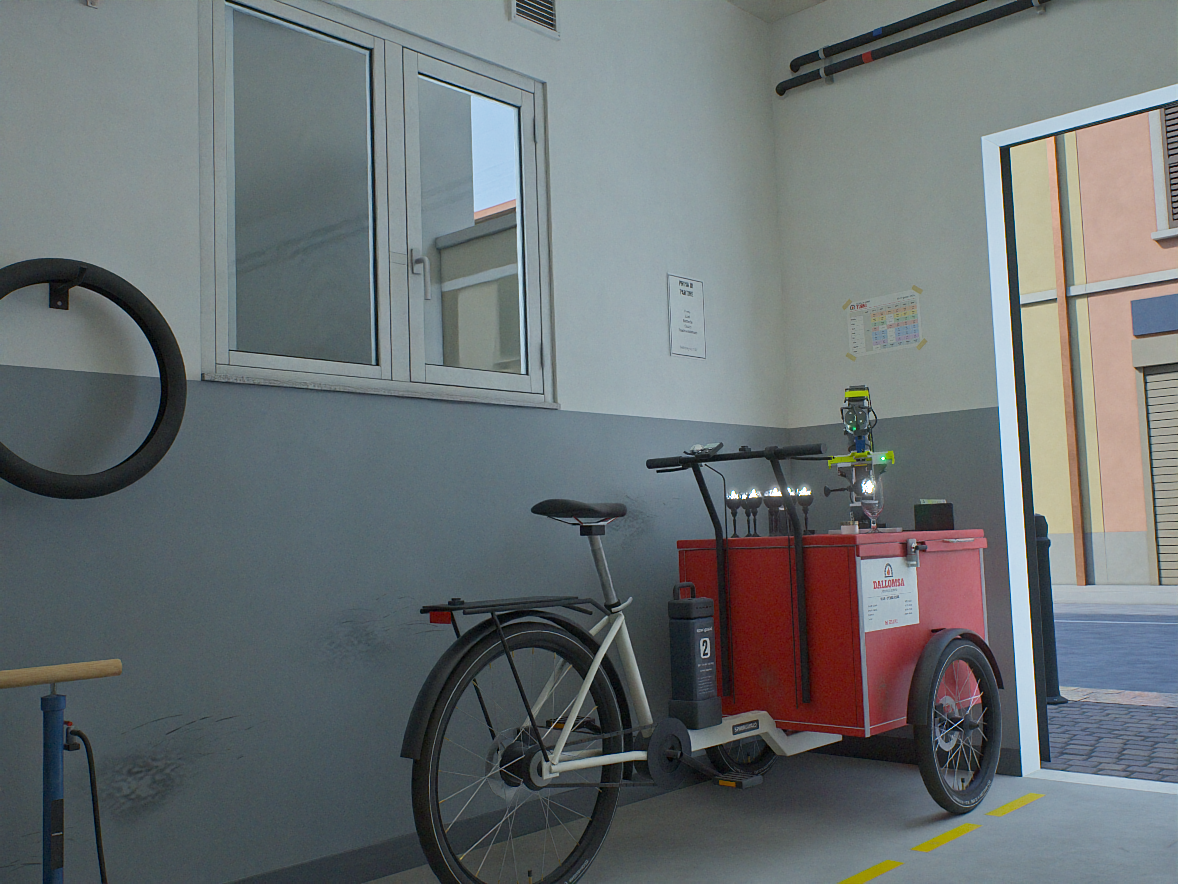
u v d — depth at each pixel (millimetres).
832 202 4446
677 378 4049
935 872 2838
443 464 3235
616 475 3770
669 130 4132
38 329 2447
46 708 2057
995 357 3985
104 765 2475
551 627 2737
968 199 4072
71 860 2409
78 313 2513
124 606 2535
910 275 4213
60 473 2367
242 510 2765
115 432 2552
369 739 2979
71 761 2425
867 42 4312
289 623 2834
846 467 3337
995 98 4017
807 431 4486
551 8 3718
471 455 3315
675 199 4125
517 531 3424
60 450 2461
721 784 2978
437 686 2466
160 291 2657
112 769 2487
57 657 2421
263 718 2761
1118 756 4174
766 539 3414
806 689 3282
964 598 3692
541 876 2922
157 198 2670
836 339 4413
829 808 3525
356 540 2999
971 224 4061
